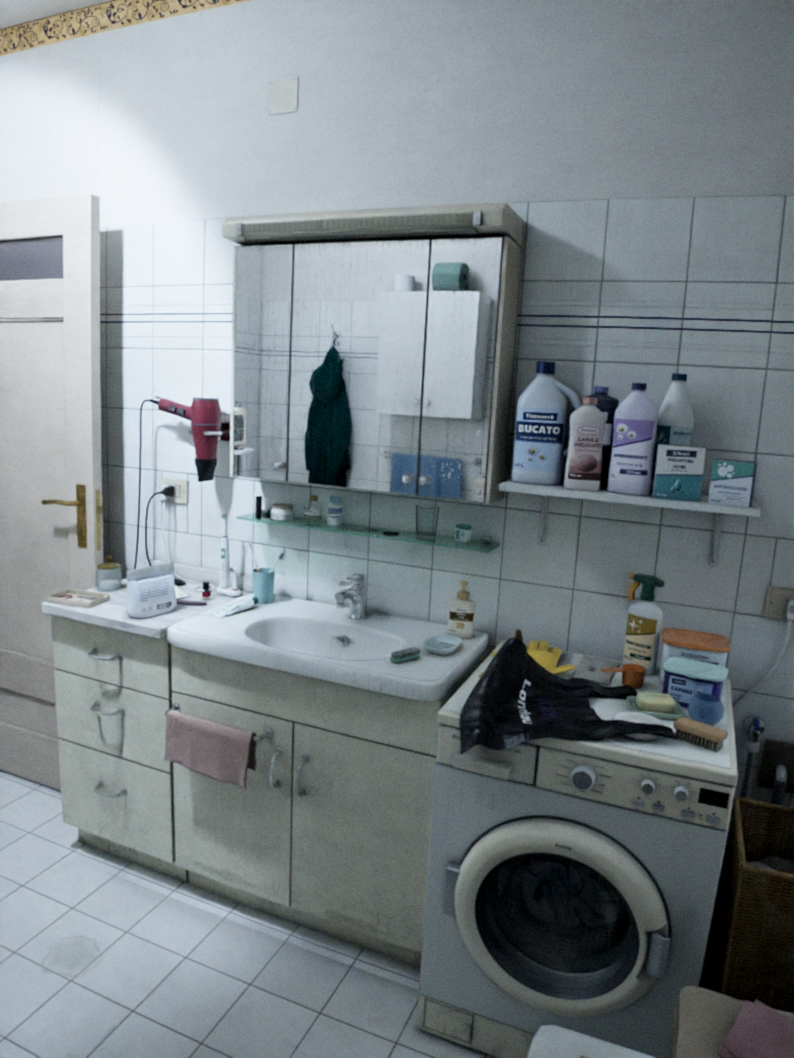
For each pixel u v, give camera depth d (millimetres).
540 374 1799
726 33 1638
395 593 2182
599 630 1963
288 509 2202
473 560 2072
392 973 1889
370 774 1809
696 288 1746
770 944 1529
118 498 2544
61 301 2291
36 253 2324
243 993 1794
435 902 1623
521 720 1504
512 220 1773
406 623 2127
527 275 1897
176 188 2276
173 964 1871
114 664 2090
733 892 1600
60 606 2099
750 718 1839
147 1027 1667
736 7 1621
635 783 1403
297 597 2317
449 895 1572
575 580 1968
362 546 2201
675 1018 1230
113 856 2299
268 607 2209
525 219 1876
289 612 2171
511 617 2054
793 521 1740
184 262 2296
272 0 2057
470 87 1884
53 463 2422
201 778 2027
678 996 1436
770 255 1673
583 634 1982
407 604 2172
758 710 1834
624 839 1432
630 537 1896
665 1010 1451
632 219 1778
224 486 2362
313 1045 1652
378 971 1894
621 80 1742
